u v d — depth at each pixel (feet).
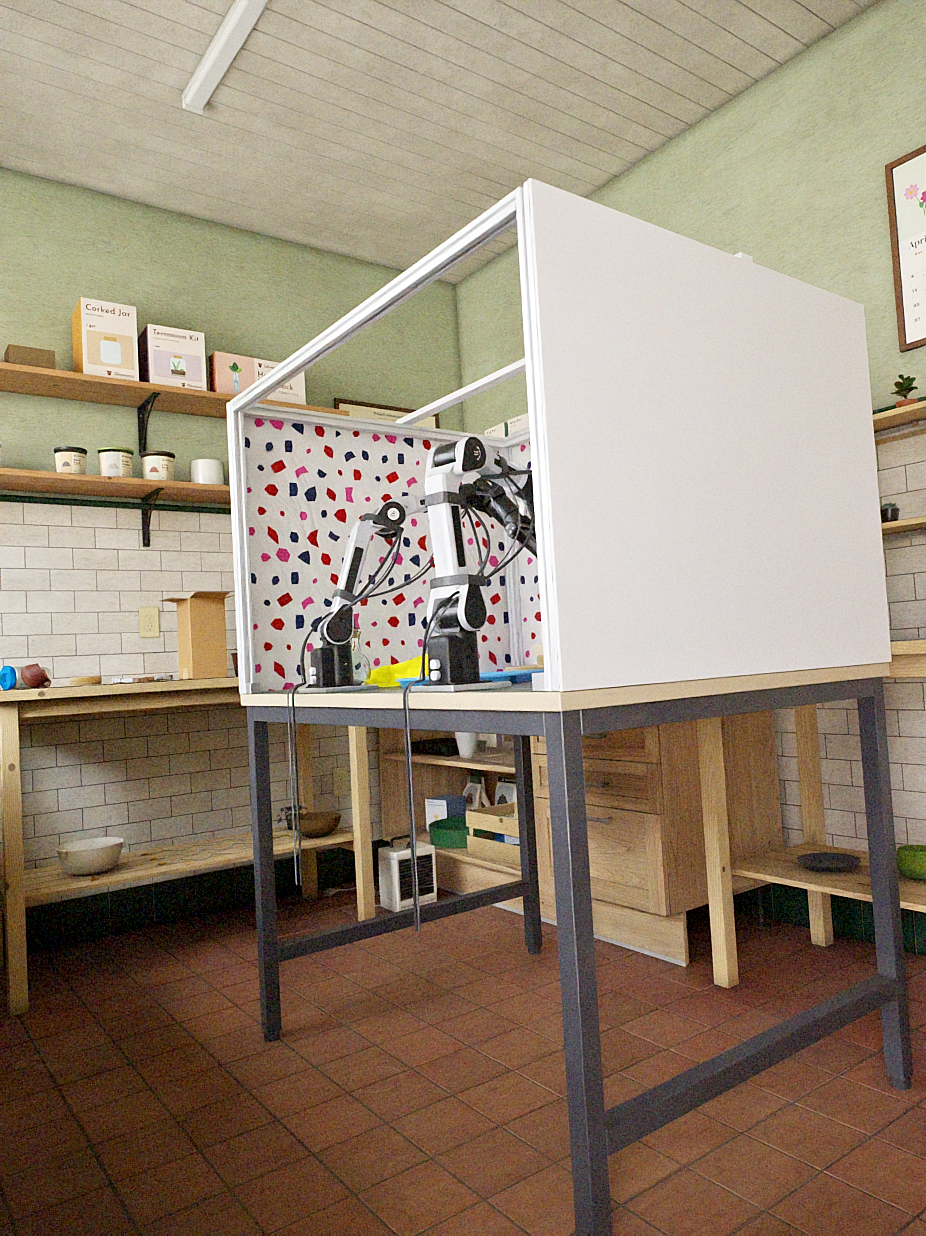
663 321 4.541
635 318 4.410
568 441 4.065
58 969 8.841
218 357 10.386
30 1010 7.763
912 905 6.238
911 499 7.849
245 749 10.996
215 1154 5.257
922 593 7.787
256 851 6.900
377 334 12.612
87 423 10.150
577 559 4.047
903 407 6.763
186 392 10.058
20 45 7.951
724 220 9.442
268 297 11.629
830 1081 5.724
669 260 4.606
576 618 4.017
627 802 8.181
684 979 7.617
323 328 12.092
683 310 4.647
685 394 4.608
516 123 9.531
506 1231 4.398
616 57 8.565
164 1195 4.870
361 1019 7.149
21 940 7.737
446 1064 6.262
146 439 10.541
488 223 4.298
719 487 4.728
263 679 7.145
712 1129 5.221
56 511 9.875
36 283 9.927
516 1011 7.133
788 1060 6.030
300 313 11.896
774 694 4.986
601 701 4.104
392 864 10.131
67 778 9.750
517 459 8.738
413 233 11.832
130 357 9.774
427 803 12.148
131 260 10.584
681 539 4.506
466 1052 6.435
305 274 11.983
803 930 8.732
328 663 6.070
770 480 5.019
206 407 10.611
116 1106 5.920
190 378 10.174
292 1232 4.484
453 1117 5.527
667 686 4.391
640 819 8.052
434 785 12.550
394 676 6.961
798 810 8.843
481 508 6.697
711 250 4.833
